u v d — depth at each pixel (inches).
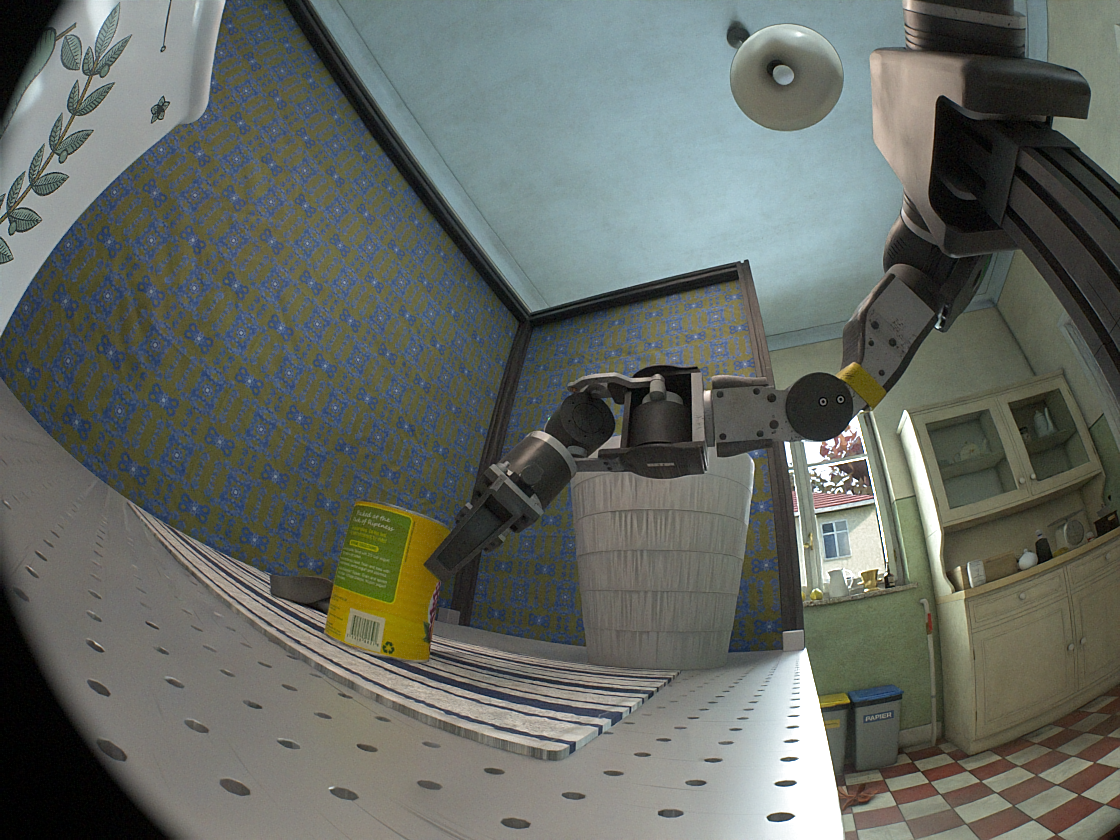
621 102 68.10
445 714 3.98
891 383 12.08
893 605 66.90
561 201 86.41
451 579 33.55
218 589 5.40
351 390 28.51
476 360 45.32
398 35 53.46
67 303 6.12
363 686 4.00
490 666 9.65
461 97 65.92
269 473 19.88
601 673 11.48
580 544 19.05
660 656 14.42
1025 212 6.49
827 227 87.74
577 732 4.31
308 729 2.01
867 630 65.95
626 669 13.14
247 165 19.49
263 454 19.78
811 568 82.29
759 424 12.48
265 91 19.78
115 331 9.92
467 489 39.35
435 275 40.74
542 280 105.64
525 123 71.40
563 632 29.33
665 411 13.68
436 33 54.57
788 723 4.94
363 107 29.97
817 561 83.13
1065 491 56.75
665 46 58.97
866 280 99.47
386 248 34.26
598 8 53.42
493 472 9.63
